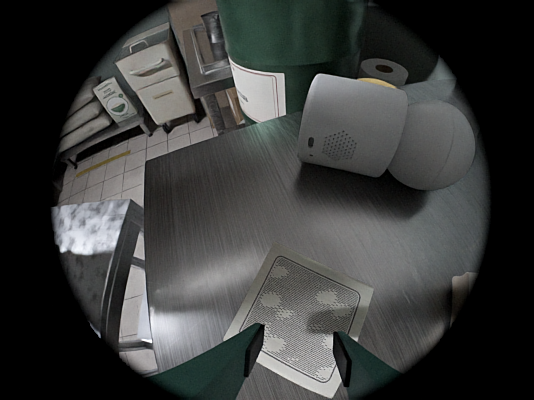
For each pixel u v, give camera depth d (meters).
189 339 0.137
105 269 0.291
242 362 0.064
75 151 1.419
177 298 0.154
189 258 0.171
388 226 0.169
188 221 0.190
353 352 0.062
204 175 0.218
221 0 0.252
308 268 0.133
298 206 0.188
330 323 0.114
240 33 0.279
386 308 0.136
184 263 0.169
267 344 0.111
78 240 0.324
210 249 0.174
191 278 0.162
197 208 0.197
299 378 0.100
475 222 0.160
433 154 0.130
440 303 0.131
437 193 0.180
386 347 0.123
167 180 0.220
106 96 1.292
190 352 0.133
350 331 0.111
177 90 1.343
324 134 0.151
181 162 0.232
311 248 0.166
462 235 0.156
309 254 0.164
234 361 0.055
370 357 0.057
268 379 0.121
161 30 1.190
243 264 0.164
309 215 0.182
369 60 0.423
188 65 0.647
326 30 0.252
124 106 1.420
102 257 0.303
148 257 0.174
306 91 0.336
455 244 0.153
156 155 1.518
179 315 0.147
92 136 1.461
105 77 1.476
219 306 0.149
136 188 1.363
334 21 0.243
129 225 0.354
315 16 0.233
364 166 0.159
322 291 0.124
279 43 0.269
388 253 0.157
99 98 1.280
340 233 0.170
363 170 0.165
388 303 0.138
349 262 0.157
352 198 0.187
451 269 0.143
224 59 0.582
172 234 0.185
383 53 0.494
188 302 0.152
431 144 0.129
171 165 0.231
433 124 0.127
